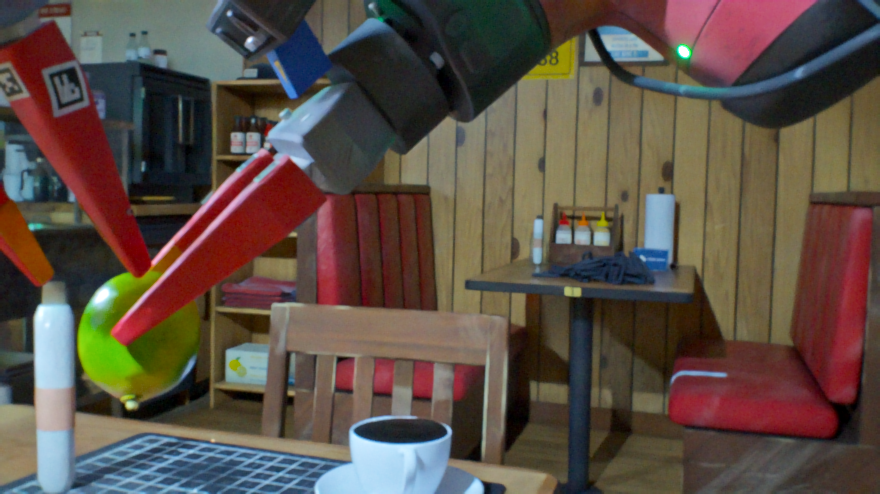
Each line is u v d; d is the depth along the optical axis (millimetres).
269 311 3870
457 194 3949
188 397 4050
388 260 3386
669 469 3263
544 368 3858
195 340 384
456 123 3936
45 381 784
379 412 2862
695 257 3637
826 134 3459
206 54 4323
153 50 4201
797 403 2493
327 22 4112
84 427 1026
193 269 352
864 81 370
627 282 2809
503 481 871
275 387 1461
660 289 2680
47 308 783
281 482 842
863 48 341
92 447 950
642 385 3728
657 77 3653
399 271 3503
